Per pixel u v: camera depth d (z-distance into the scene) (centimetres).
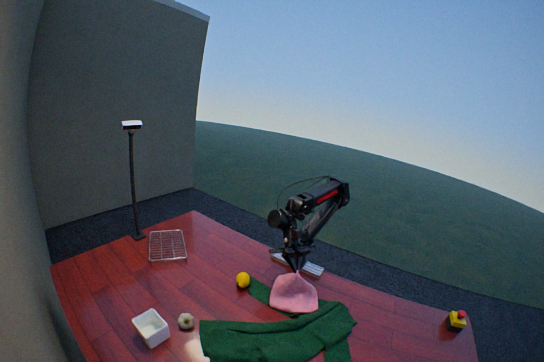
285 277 66.2
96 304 47.5
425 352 43.0
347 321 59.6
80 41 141.1
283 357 44.8
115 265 66.7
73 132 173.7
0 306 12.4
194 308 58.7
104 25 156.1
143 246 82.3
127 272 65.5
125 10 167.7
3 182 35.6
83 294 48.6
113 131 219.5
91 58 161.8
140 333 40.2
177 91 284.6
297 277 64.6
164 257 79.1
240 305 63.6
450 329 48.3
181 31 248.7
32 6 41.0
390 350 46.8
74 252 150.9
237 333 51.4
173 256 81.0
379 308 65.1
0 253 21.4
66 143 169.3
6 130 42.3
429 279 187.6
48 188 158.9
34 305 32.3
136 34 196.2
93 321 41.4
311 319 58.6
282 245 239.2
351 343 51.1
